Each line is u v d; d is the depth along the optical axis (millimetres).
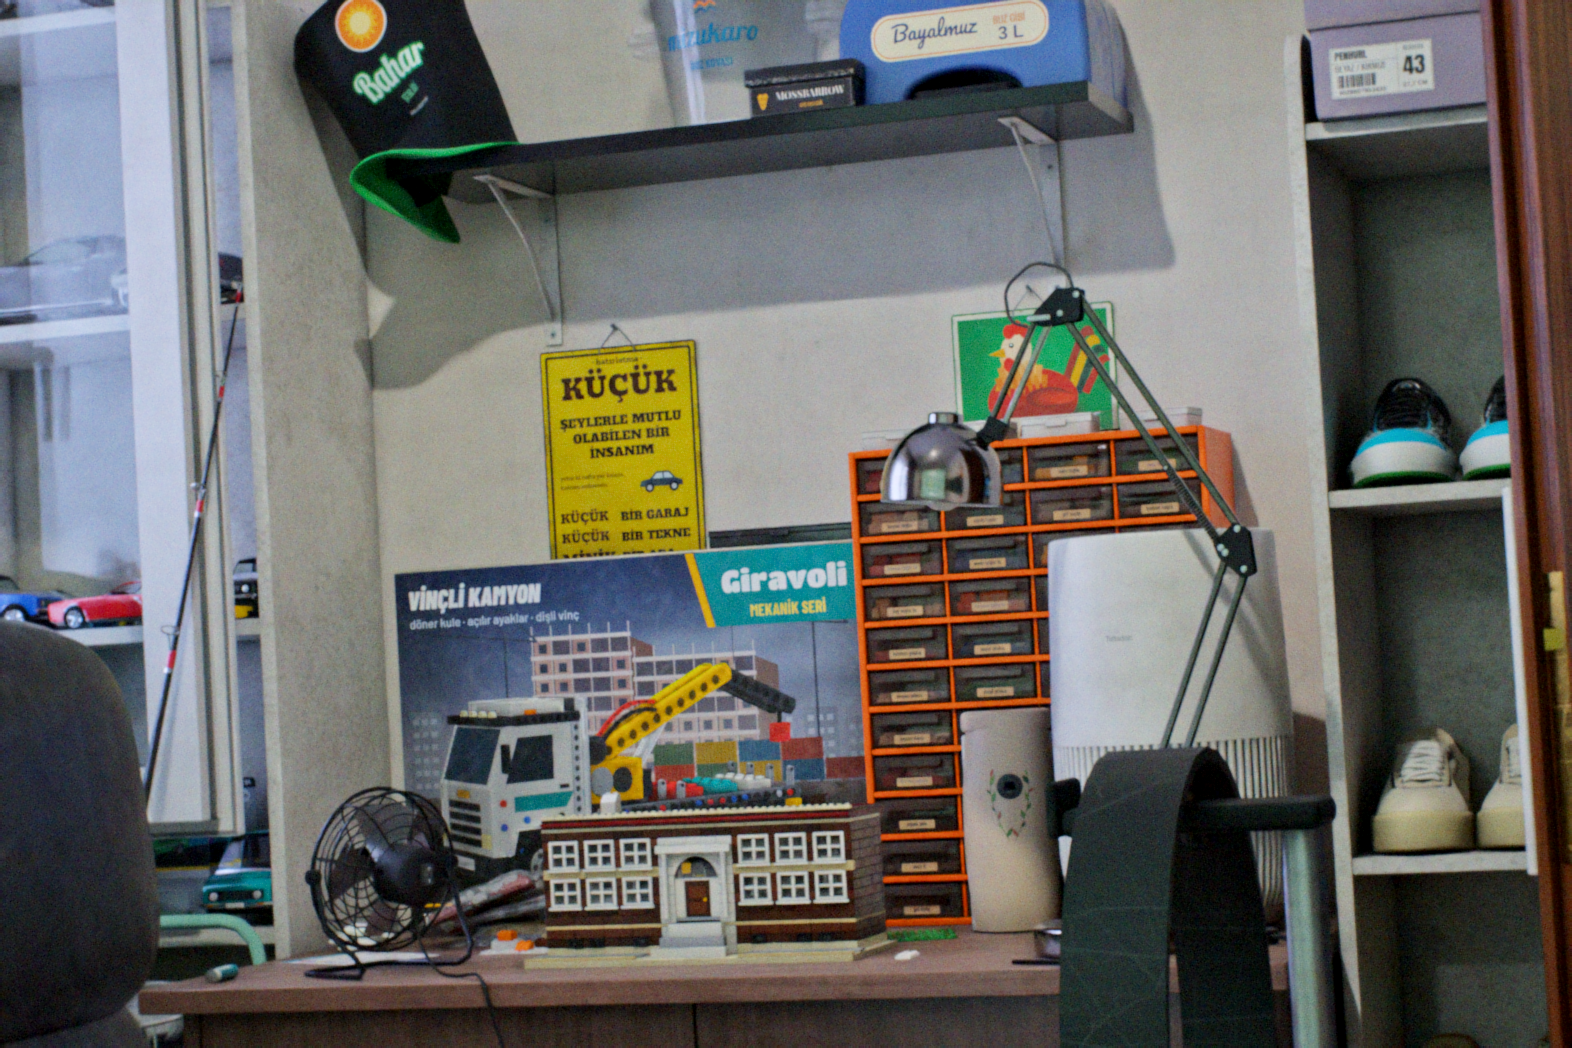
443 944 3522
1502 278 2649
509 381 3757
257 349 3534
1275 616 3141
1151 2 3526
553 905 3194
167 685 3309
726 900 3127
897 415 3605
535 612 3596
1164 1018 792
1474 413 3386
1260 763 3096
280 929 3505
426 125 3563
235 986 3146
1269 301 3475
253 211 3541
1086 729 3116
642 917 3163
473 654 3618
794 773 3493
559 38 3750
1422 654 3396
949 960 2998
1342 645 3128
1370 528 3392
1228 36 3498
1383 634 3409
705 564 3533
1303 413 3459
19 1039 1289
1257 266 3480
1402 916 3394
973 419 3572
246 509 3844
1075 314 3026
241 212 3546
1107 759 863
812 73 3396
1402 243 3415
